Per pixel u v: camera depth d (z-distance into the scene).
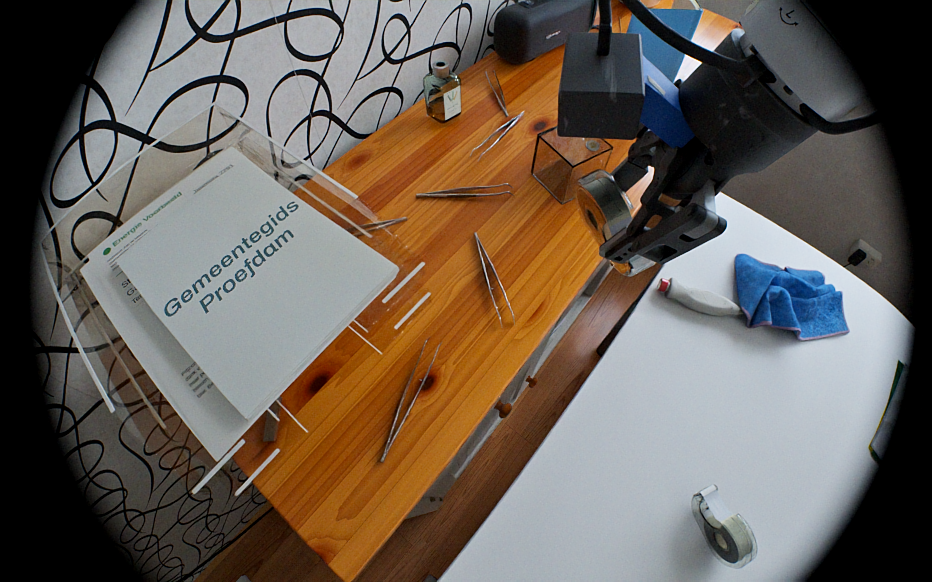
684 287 0.618
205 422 0.289
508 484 1.240
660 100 0.212
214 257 0.357
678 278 0.655
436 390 0.437
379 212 0.567
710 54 0.168
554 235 0.547
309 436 0.411
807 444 0.511
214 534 1.021
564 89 0.203
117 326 0.330
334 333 0.326
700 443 0.519
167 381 0.305
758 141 0.192
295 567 1.106
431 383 0.441
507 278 0.511
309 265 0.352
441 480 0.727
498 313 0.474
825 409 0.536
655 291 0.642
